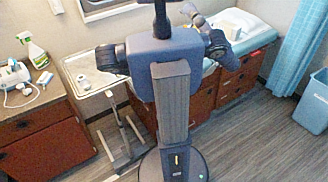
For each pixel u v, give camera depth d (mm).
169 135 949
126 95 2293
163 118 852
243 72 2001
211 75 1763
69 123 1490
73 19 1529
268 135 2066
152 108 1608
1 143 1289
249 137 2058
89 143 1732
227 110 2297
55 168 1687
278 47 2162
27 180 1596
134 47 758
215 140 2048
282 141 2016
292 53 1838
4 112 1230
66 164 1730
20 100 1292
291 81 2037
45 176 1678
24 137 1366
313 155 1908
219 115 2254
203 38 856
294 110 2153
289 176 1785
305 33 1679
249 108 2308
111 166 1902
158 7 701
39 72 1474
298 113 2093
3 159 1366
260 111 2274
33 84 1389
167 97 767
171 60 764
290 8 1893
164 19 734
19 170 1494
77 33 1605
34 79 1424
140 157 1953
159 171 1586
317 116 1929
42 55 1463
